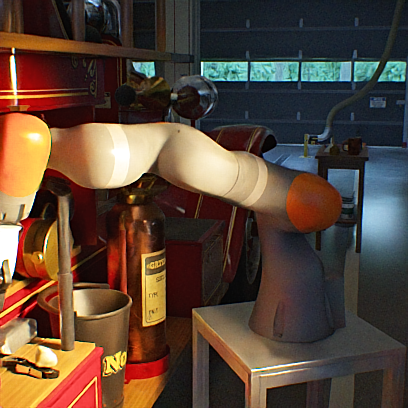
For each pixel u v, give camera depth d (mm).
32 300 1847
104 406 1766
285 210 1641
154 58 2017
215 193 1461
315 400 2150
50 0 1699
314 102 13431
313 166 10591
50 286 1837
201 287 2491
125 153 1325
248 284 3829
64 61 1794
